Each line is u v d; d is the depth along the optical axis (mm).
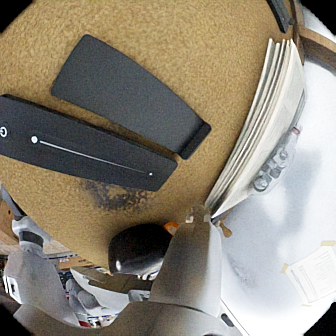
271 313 205
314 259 140
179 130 97
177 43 57
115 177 93
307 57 93
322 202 157
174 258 67
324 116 124
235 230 472
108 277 73
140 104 71
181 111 87
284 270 238
